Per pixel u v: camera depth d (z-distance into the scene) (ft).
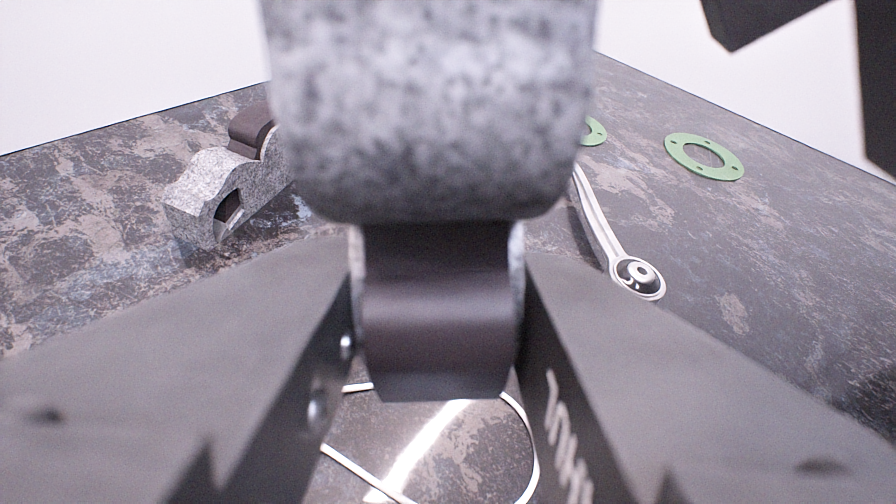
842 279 1.557
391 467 0.869
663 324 0.246
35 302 0.976
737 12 0.236
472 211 0.211
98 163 1.309
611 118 2.128
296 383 0.186
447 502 0.844
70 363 0.170
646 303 0.273
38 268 1.035
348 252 0.311
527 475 0.904
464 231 0.264
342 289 0.263
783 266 1.549
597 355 0.207
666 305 1.314
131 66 1.393
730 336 1.273
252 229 1.236
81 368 0.167
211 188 1.104
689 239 1.562
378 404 0.953
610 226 1.534
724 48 0.255
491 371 0.272
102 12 1.260
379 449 0.889
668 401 0.179
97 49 1.299
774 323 1.342
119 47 1.340
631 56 2.639
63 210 1.166
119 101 1.422
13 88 1.201
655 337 0.231
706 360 0.213
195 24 1.471
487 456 0.917
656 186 1.770
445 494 0.853
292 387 0.180
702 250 1.531
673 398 0.181
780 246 1.631
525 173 0.178
